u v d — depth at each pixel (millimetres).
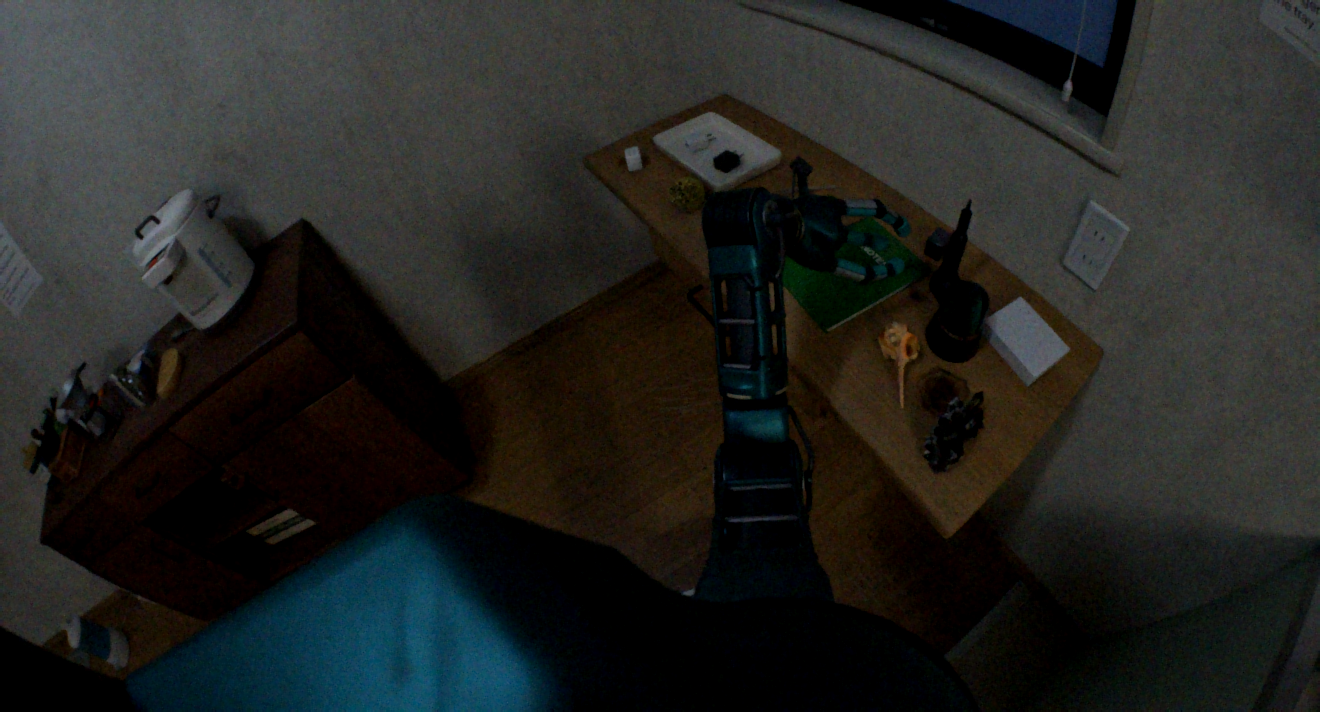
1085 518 694
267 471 942
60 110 489
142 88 627
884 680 80
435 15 945
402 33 932
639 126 1429
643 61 1294
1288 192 198
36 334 656
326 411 949
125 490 707
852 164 909
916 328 657
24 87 375
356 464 1087
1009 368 584
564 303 1724
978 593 970
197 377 764
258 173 928
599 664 67
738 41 1003
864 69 746
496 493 1422
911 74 664
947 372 604
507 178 1321
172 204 687
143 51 582
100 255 737
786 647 91
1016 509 901
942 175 724
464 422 1606
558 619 73
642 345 1669
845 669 83
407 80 1010
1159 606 515
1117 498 602
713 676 78
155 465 739
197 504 1045
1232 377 339
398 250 1274
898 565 1077
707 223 483
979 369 595
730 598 257
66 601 1006
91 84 524
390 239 1241
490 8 1000
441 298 1447
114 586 1200
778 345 511
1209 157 291
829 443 1330
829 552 1143
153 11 546
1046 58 528
